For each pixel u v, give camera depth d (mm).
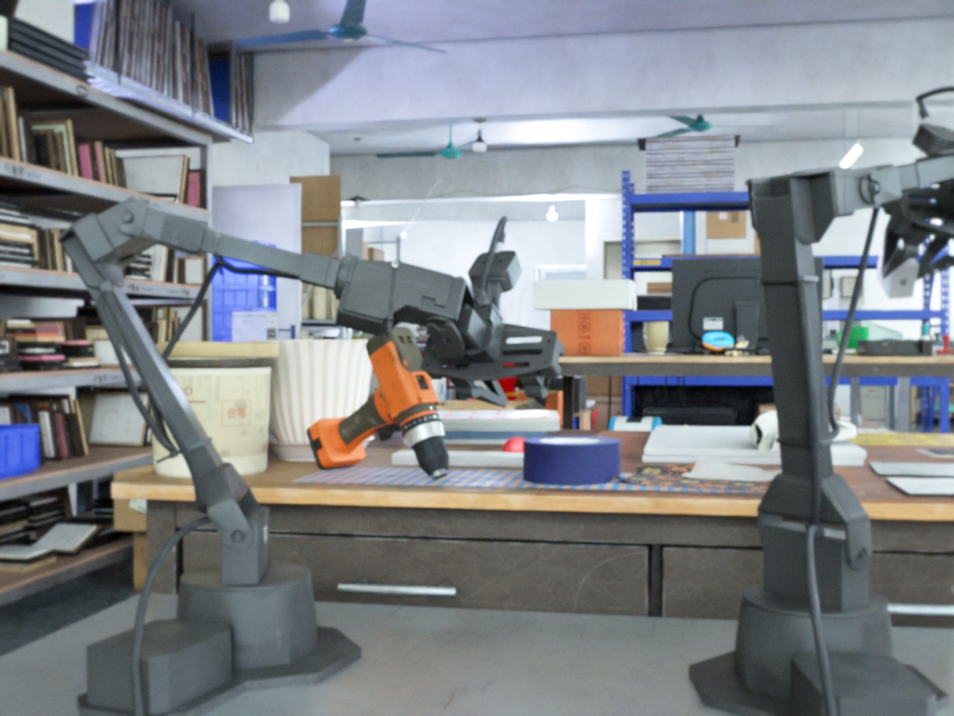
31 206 4457
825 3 7356
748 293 3719
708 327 3757
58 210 5073
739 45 7906
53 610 3782
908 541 1217
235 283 8404
